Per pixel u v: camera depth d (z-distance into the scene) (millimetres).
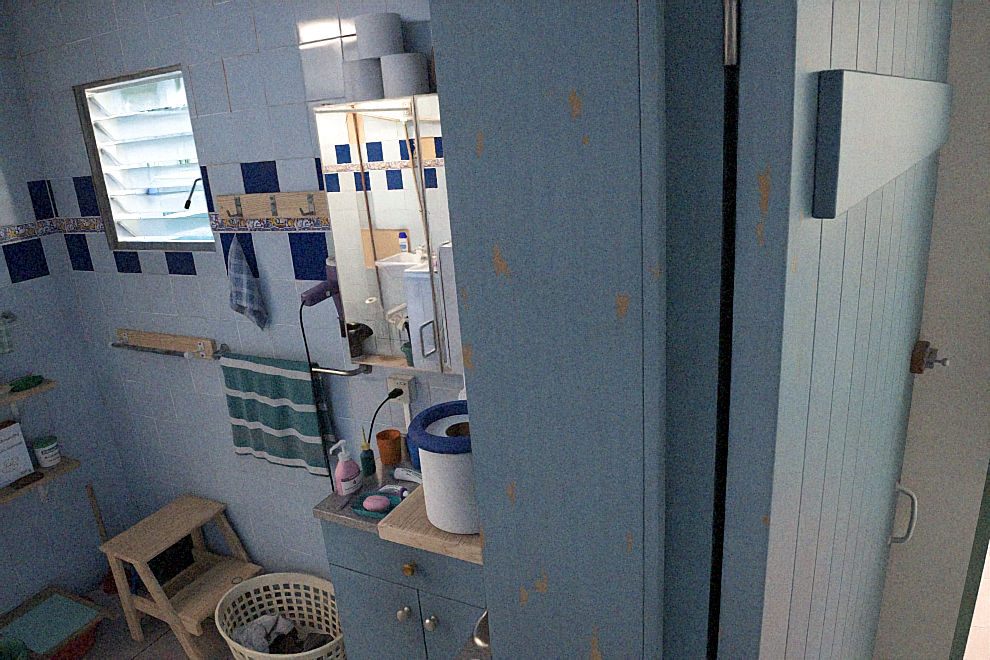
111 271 2456
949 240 1233
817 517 633
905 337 1069
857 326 669
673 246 457
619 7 403
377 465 1942
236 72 1893
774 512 485
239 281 2050
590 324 478
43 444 2444
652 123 416
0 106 2309
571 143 443
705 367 472
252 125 1925
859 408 756
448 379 1882
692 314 465
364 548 1723
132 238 2478
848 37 486
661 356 467
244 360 2134
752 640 515
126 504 2886
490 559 592
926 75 896
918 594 1461
